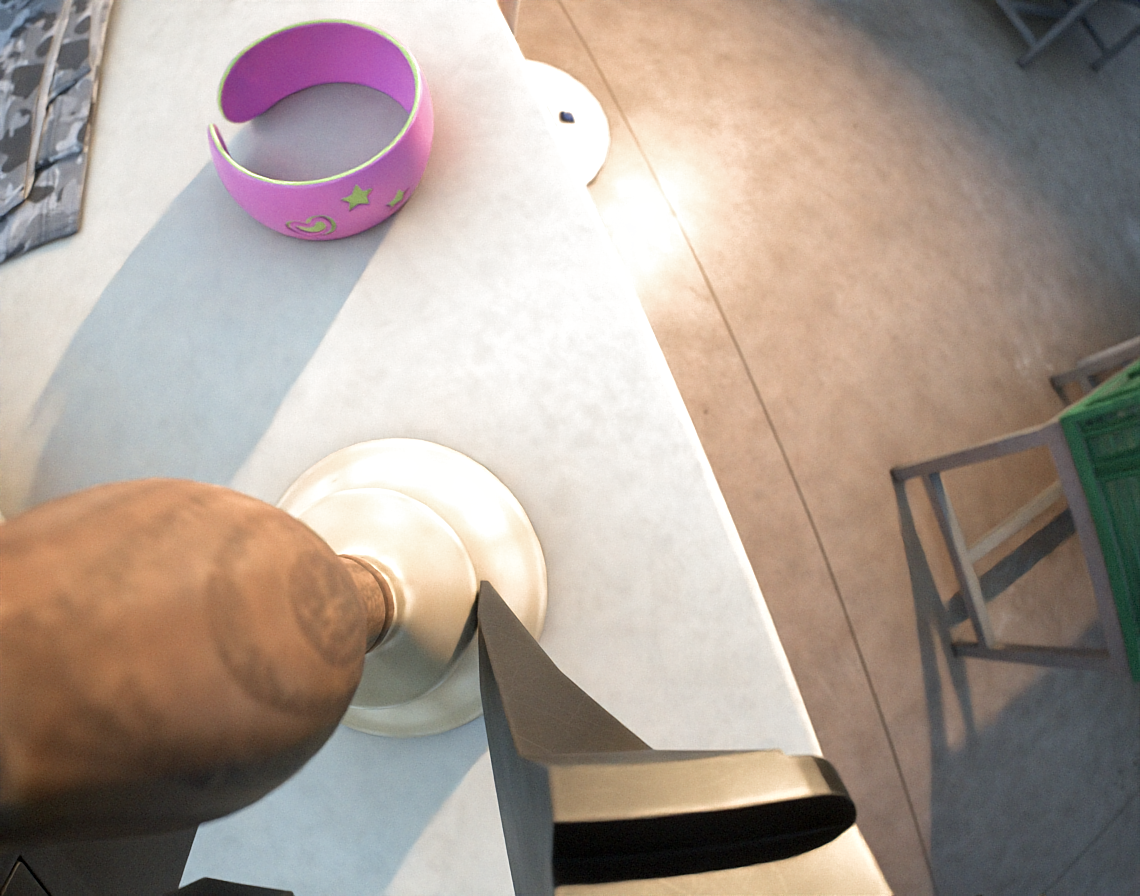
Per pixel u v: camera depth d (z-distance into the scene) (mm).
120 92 180
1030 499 1139
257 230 180
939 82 1363
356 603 53
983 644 950
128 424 160
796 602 1000
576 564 177
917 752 983
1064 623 1099
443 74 203
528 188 199
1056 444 707
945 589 1057
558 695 83
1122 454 610
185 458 162
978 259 1242
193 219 176
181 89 185
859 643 1005
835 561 1027
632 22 1201
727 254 1110
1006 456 1146
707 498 188
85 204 170
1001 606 1075
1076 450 672
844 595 1018
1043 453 1171
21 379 155
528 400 184
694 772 50
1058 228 1341
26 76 165
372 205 171
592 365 190
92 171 172
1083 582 1130
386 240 187
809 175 1190
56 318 161
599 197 1088
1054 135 1439
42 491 150
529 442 182
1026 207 1326
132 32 186
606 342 193
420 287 186
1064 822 1008
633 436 188
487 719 103
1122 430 602
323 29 170
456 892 151
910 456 1098
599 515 181
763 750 53
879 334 1139
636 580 179
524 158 201
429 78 202
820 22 1319
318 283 180
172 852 74
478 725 163
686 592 181
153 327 167
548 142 204
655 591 180
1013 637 1067
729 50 1232
